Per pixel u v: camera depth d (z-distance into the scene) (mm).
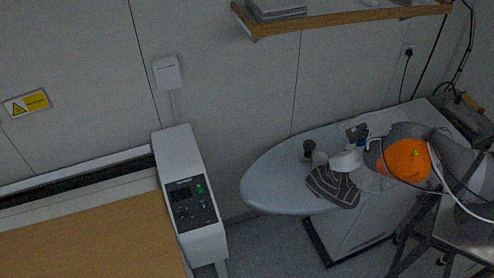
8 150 1028
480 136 1308
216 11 974
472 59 1464
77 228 950
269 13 854
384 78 1522
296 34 1149
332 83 1415
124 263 874
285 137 1580
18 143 1028
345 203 1112
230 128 1395
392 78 1546
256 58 1169
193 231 962
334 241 1719
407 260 1349
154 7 889
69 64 909
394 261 1617
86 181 1151
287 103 1407
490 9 1243
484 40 1346
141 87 1080
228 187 1722
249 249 1928
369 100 1611
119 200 1028
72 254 886
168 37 981
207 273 1822
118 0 830
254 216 2074
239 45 1101
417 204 2091
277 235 1989
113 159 1109
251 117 1391
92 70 958
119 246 912
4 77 836
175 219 965
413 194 1471
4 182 1123
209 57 1094
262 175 1214
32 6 732
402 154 708
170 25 953
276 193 1157
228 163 1569
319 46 1229
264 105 1366
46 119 1012
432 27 1367
